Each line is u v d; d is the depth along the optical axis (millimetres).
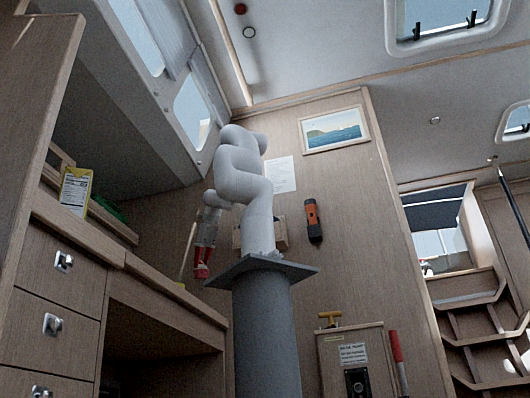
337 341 1412
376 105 2226
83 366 790
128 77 1469
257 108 2165
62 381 723
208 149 2050
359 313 1523
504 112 2338
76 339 789
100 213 1701
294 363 888
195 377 1541
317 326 1539
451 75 2072
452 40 1864
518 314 2565
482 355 2383
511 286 2662
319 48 1871
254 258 915
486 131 2495
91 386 798
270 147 2049
